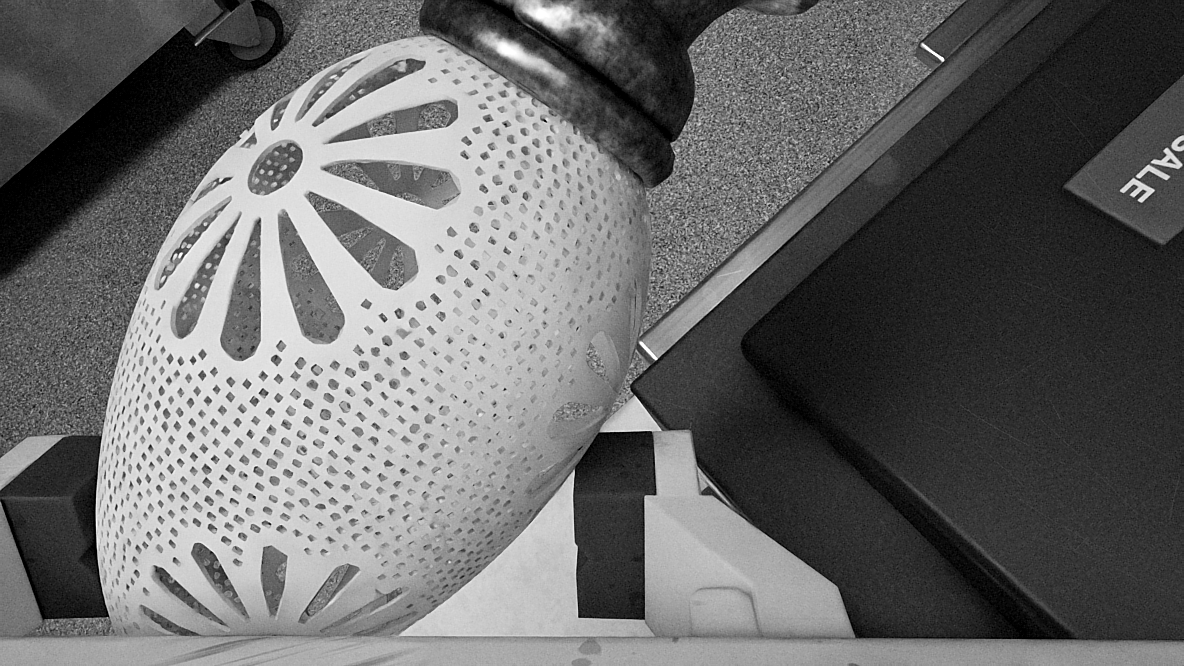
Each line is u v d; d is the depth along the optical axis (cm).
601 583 10.1
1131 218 20.9
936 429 20.8
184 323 11.0
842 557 22.7
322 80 8.8
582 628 33.8
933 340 21.7
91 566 10.3
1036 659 6.0
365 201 7.7
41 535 10.1
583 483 9.8
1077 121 22.8
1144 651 6.1
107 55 131.4
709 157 132.8
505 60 8.3
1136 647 6.1
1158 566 18.1
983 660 6.0
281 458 7.9
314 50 155.0
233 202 8.2
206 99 157.3
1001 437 20.2
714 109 134.8
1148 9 23.4
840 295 23.1
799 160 129.5
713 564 8.4
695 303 26.4
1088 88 23.1
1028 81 23.8
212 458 8.0
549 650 6.3
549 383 8.4
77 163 159.7
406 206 7.7
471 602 35.1
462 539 8.9
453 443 8.1
